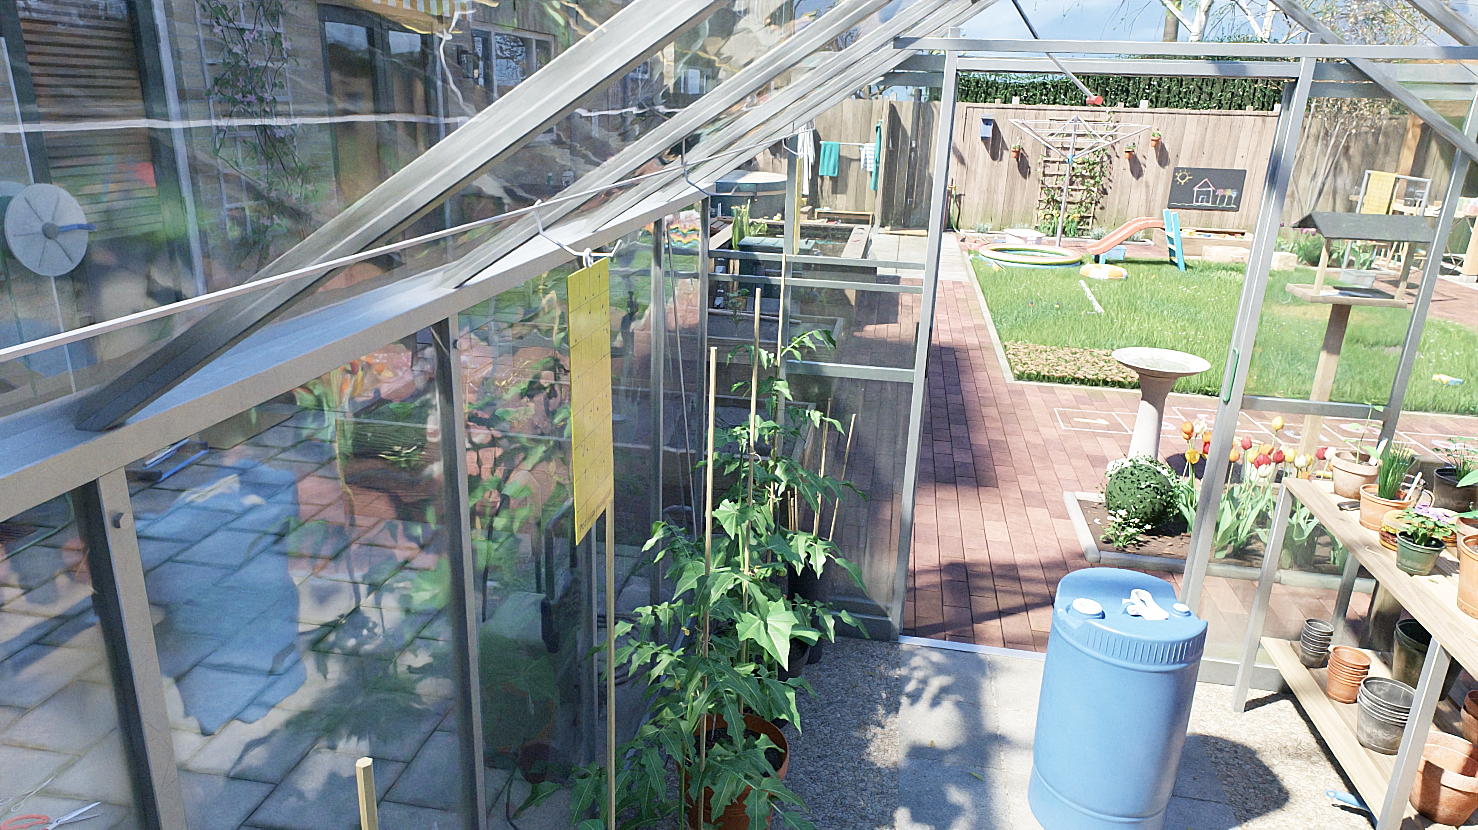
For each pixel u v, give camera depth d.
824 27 1.120
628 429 4.178
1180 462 5.201
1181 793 2.682
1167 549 4.101
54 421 0.759
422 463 4.062
